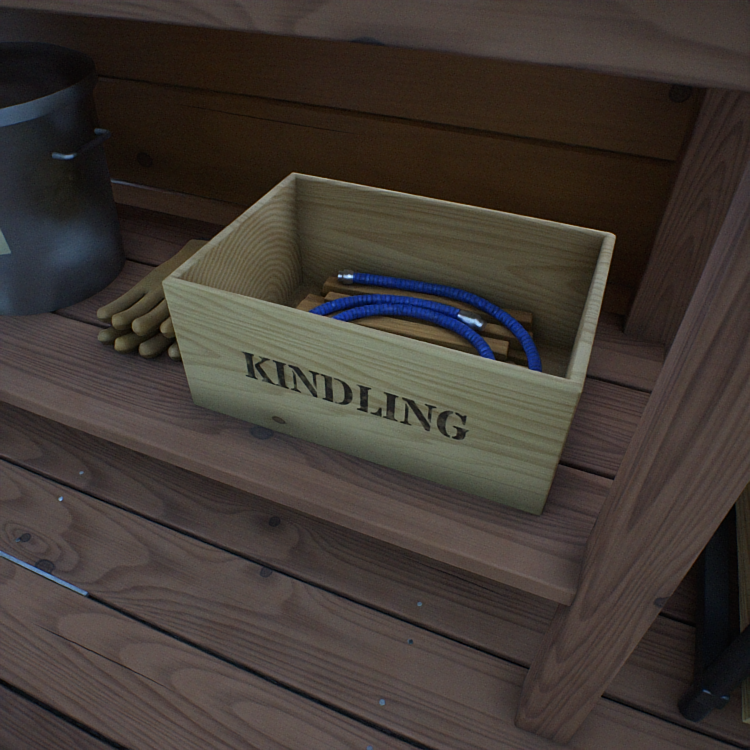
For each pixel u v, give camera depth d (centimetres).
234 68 90.1
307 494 61.1
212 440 66.3
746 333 31.9
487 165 84.8
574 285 70.9
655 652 81.4
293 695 77.3
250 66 89.0
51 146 71.2
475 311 75.3
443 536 57.6
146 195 113.1
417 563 91.4
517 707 76.3
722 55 25.4
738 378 33.7
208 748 72.6
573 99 75.2
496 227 70.2
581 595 52.1
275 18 31.9
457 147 84.8
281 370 60.2
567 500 60.6
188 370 66.5
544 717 69.6
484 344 68.2
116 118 104.4
